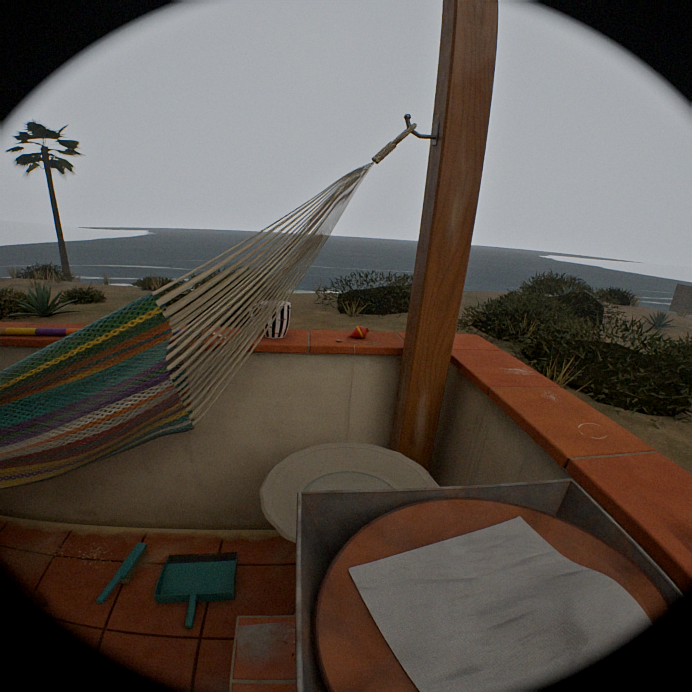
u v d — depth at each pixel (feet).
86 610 3.143
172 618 3.270
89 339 2.672
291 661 1.789
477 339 4.335
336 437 4.217
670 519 1.468
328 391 3.986
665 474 1.816
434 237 2.971
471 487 1.521
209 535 4.433
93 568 3.697
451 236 2.983
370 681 0.790
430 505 1.446
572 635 0.839
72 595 3.281
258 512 4.511
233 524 4.547
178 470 4.154
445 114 2.641
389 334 4.308
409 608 1.009
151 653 2.836
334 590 1.051
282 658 1.802
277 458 4.235
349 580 1.102
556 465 2.163
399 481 3.062
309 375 3.890
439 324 3.259
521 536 1.310
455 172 2.798
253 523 4.567
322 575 1.229
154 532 4.364
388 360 3.928
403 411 3.595
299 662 0.789
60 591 3.286
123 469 4.073
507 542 1.280
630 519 1.507
